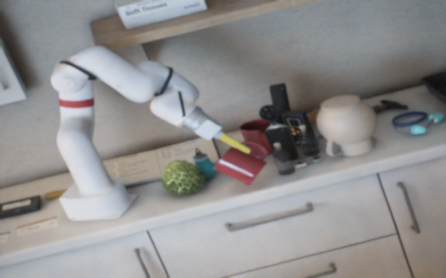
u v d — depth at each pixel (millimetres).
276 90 3069
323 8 3156
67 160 2843
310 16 3160
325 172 2865
